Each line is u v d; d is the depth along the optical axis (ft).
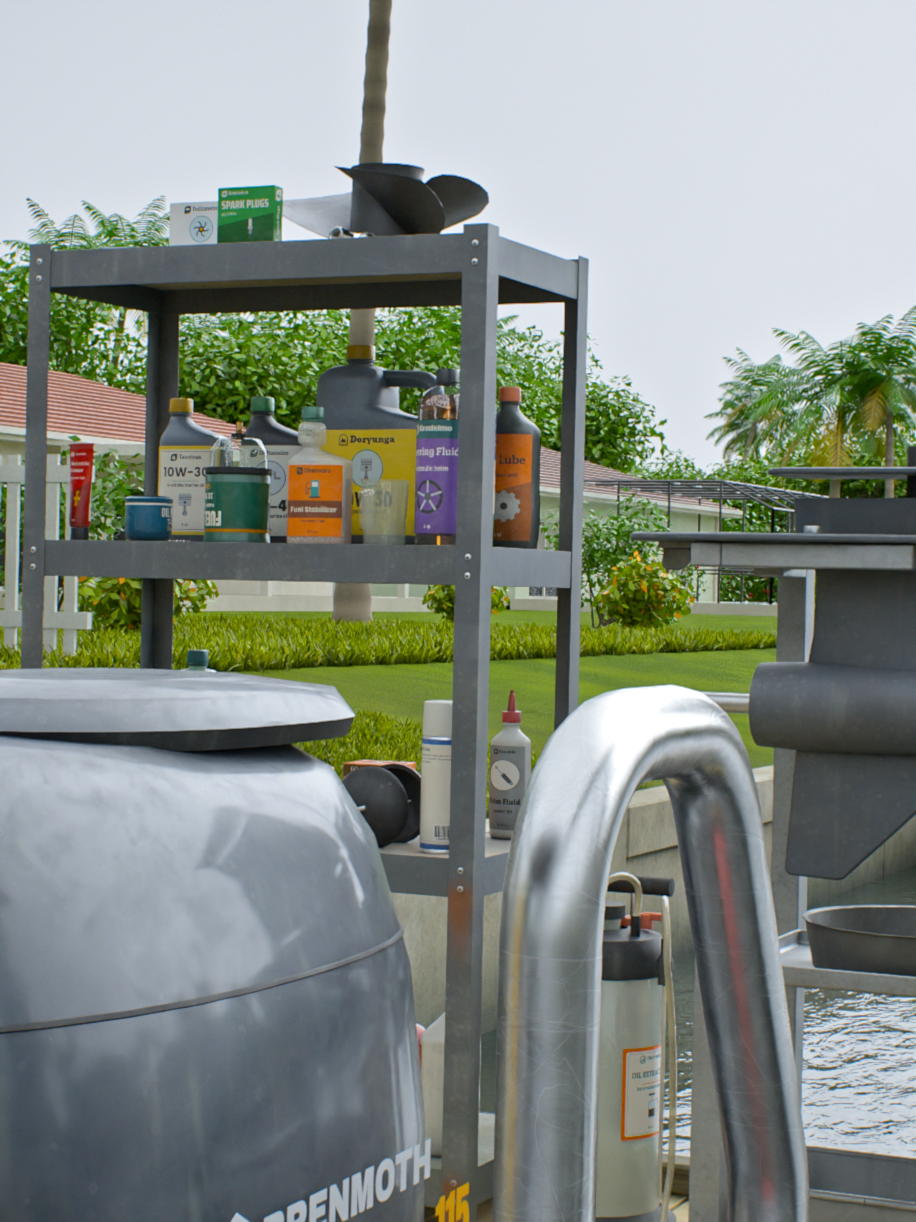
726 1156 3.085
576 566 11.253
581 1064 2.389
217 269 10.816
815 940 9.600
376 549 10.483
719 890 2.879
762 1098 3.003
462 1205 5.601
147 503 11.288
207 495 11.162
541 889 2.385
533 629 75.424
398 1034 5.438
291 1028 4.910
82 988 4.456
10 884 4.444
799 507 9.947
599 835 2.416
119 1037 4.478
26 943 4.407
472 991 10.306
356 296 11.792
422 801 10.592
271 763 5.407
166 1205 4.511
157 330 12.244
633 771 2.485
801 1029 10.569
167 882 4.704
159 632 12.268
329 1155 5.002
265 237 10.896
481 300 10.268
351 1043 5.150
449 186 11.069
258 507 11.128
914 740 9.622
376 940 5.404
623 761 2.474
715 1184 9.606
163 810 4.837
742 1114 3.019
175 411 11.884
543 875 2.389
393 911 5.644
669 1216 10.589
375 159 84.643
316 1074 4.985
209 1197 4.603
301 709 5.542
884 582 9.753
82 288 11.612
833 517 9.840
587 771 2.439
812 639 9.947
